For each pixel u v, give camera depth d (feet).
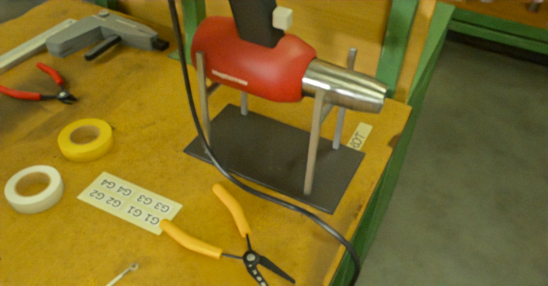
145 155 2.012
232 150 2.026
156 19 3.156
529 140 6.438
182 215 1.780
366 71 2.610
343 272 3.792
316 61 1.623
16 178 1.809
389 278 4.771
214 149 2.027
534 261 4.983
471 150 6.246
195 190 1.875
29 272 1.579
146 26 2.650
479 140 6.402
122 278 1.575
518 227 5.314
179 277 1.585
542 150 6.295
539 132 6.572
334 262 1.649
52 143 2.047
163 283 1.566
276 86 1.609
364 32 2.467
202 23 1.709
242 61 1.623
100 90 2.342
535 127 6.651
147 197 1.832
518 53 8.139
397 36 2.291
